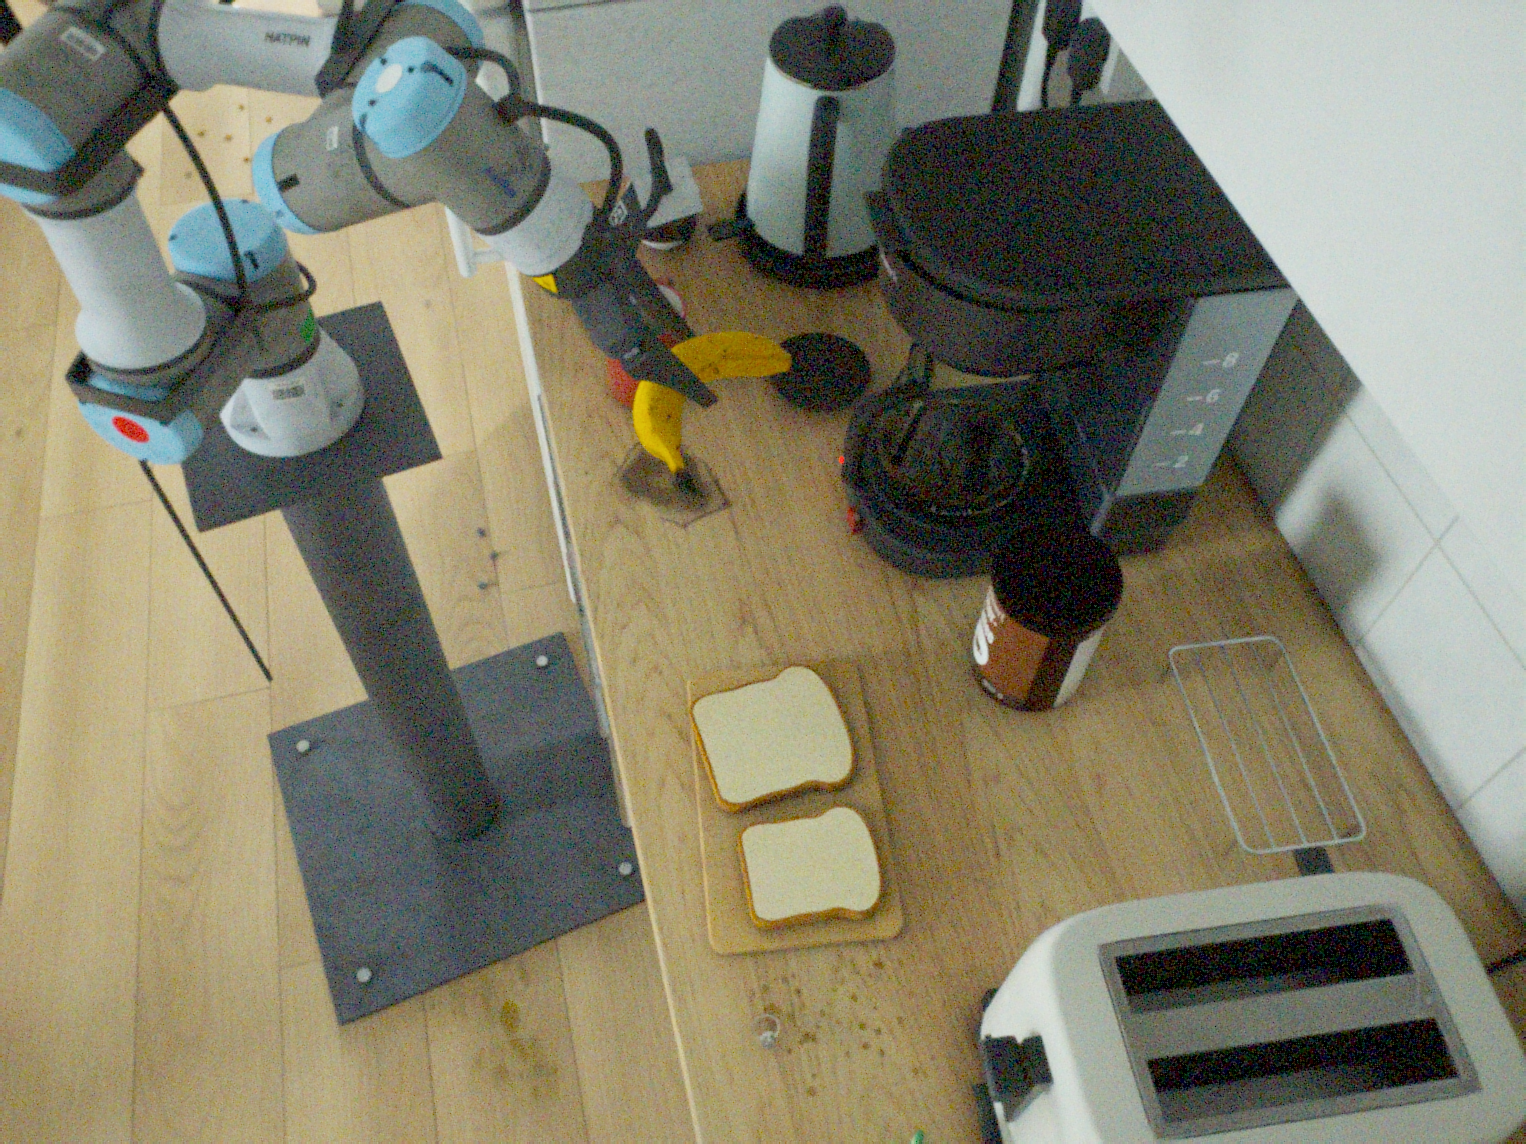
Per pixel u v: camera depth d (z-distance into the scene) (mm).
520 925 1814
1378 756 993
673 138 1410
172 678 2052
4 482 2280
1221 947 724
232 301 998
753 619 1055
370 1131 1663
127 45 803
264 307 1006
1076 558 933
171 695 2034
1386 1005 694
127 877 1857
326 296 2576
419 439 1161
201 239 1008
